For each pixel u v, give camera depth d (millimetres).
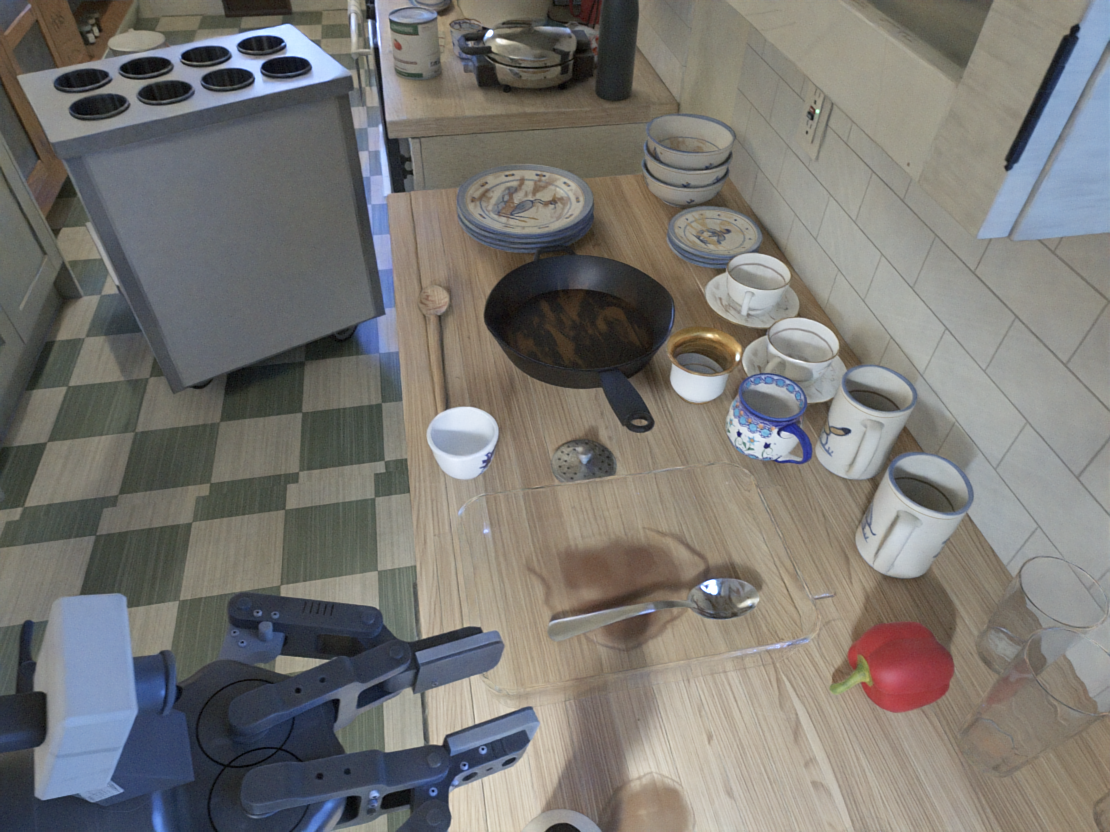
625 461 923
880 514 782
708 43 1457
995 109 356
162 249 1808
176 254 1835
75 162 1591
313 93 1775
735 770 672
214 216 1833
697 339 993
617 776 666
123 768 205
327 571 1853
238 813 243
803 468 922
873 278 1006
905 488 824
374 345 2446
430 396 993
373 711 1615
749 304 1092
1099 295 673
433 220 1292
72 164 1590
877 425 823
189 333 1981
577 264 1142
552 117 1604
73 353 2382
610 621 748
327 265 2100
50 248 2393
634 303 1128
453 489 885
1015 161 346
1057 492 746
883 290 987
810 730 699
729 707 712
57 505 1971
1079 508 722
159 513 1961
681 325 1110
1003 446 810
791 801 655
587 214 1221
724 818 644
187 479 2042
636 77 1727
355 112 3630
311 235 2016
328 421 2205
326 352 2416
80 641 185
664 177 1277
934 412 916
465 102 1611
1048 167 355
